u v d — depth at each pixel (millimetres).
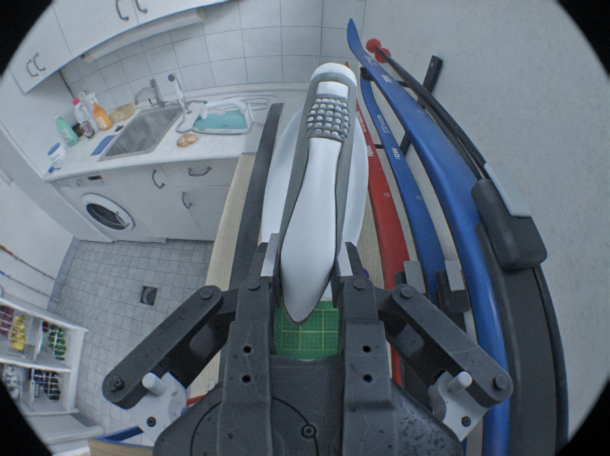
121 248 1491
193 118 915
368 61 380
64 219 1151
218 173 879
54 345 728
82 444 451
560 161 117
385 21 501
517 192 103
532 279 94
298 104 967
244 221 441
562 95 95
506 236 93
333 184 91
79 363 924
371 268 524
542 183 145
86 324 1104
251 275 94
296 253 92
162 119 1048
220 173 880
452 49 252
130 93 964
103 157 784
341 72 94
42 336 648
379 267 526
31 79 403
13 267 713
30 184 755
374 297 76
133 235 1429
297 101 986
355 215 145
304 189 91
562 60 78
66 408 623
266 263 95
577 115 85
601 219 76
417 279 247
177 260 1466
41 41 288
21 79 363
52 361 728
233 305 79
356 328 60
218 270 512
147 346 54
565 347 94
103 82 842
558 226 126
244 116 769
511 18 114
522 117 157
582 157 90
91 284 1288
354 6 667
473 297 117
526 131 156
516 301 87
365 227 589
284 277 98
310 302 101
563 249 118
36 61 348
